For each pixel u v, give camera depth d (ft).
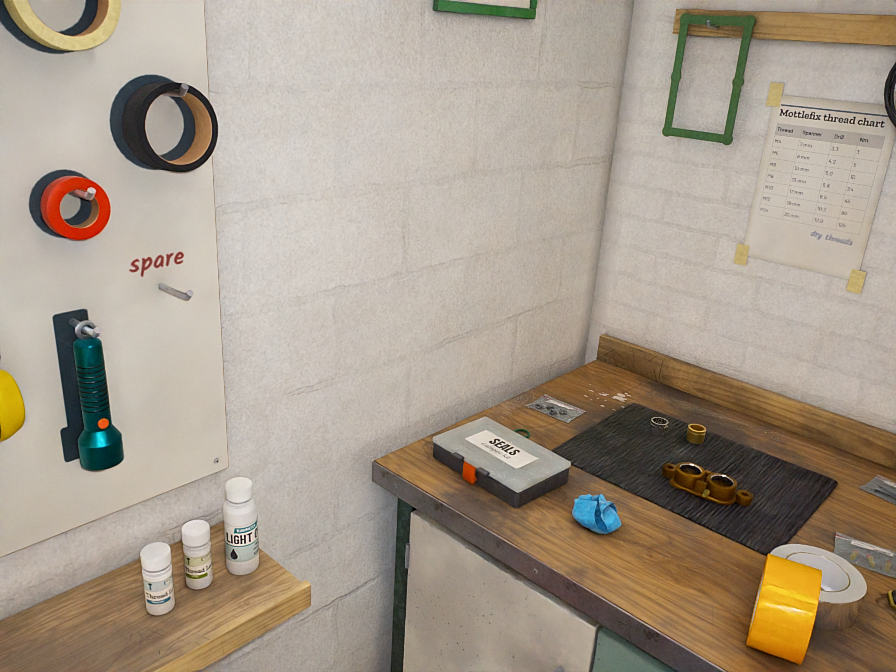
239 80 3.154
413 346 4.438
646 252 5.375
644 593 3.372
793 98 4.474
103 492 3.187
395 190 3.971
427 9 3.767
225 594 3.299
